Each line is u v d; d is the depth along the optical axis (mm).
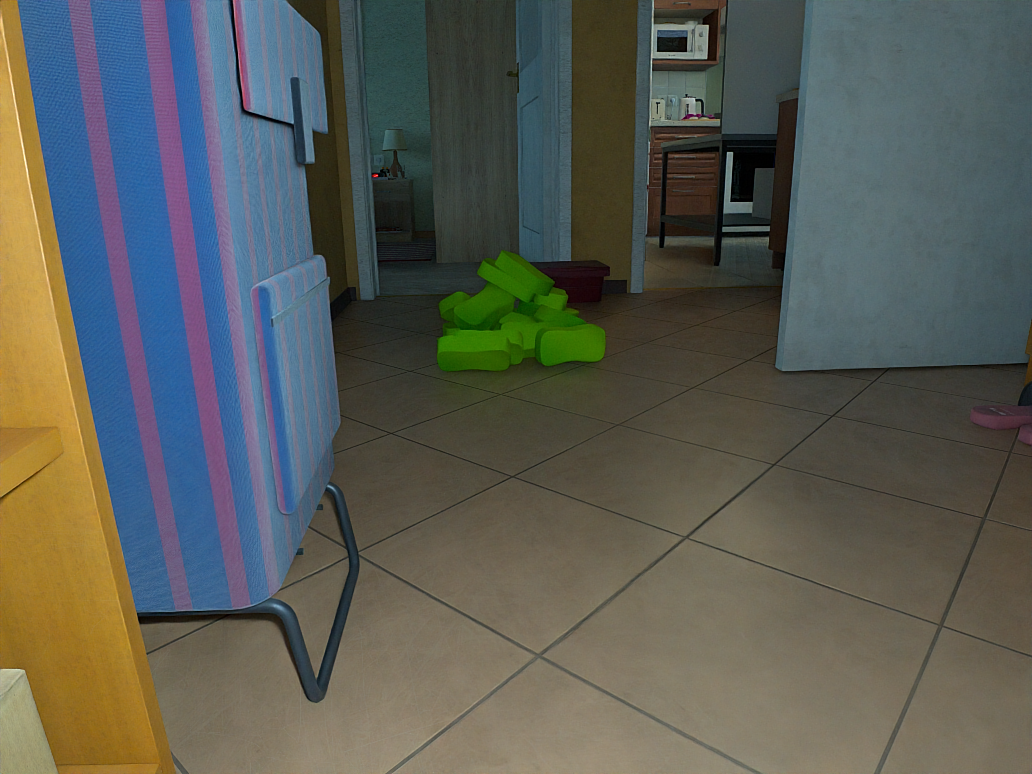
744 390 1639
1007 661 705
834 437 1337
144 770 488
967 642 738
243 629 790
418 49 5550
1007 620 772
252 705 672
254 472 570
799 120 1602
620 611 816
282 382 586
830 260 1684
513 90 3923
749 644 751
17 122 361
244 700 679
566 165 2831
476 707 669
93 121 465
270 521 597
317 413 712
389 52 5542
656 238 5574
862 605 812
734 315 2507
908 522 1004
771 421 1431
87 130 467
